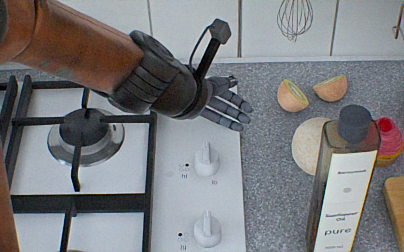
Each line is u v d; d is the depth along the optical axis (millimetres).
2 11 479
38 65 581
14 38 520
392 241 889
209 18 1067
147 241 860
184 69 766
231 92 909
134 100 712
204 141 1009
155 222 916
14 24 513
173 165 981
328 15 1060
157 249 888
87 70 622
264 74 1108
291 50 1116
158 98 753
